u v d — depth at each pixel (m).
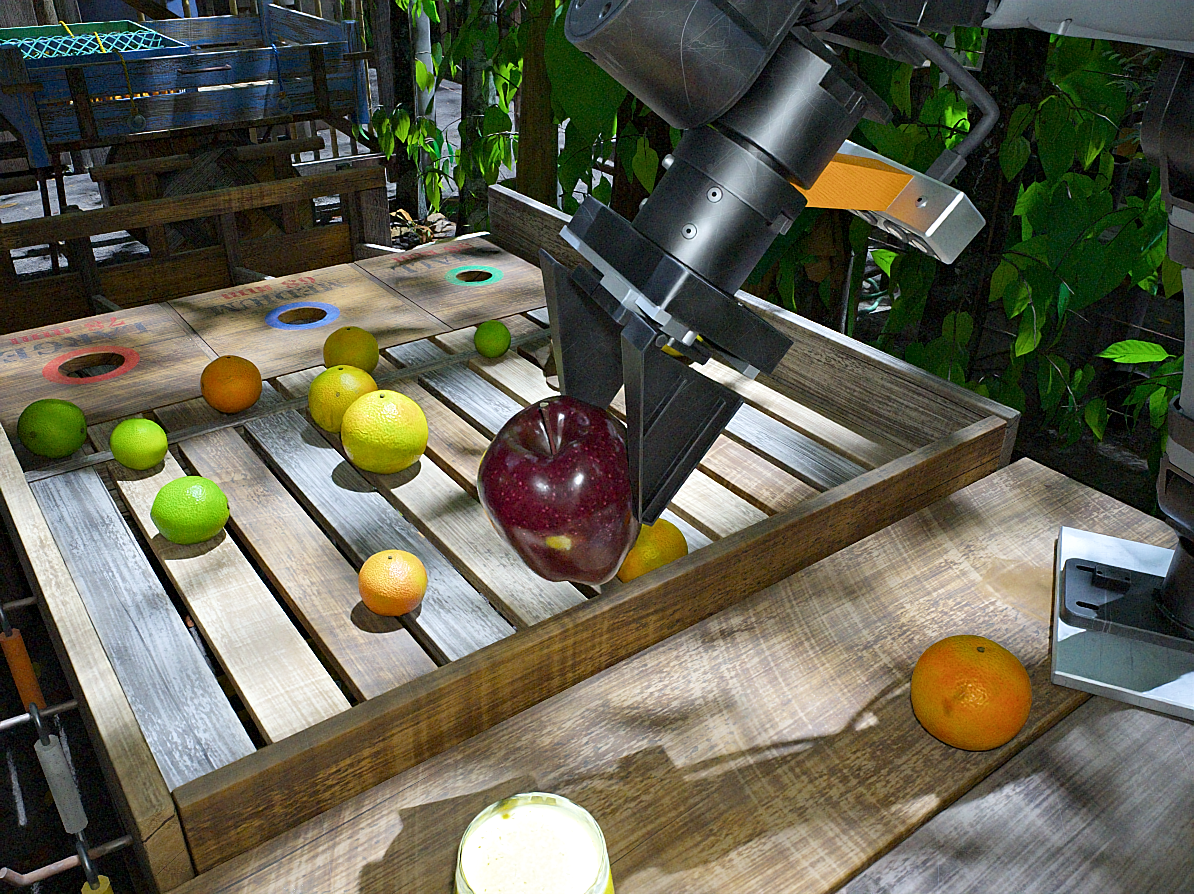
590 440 0.455
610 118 2.820
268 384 1.142
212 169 3.197
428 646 0.782
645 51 0.374
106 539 0.878
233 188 1.884
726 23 0.374
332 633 0.774
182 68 2.936
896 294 3.564
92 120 2.841
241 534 0.896
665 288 0.396
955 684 0.611
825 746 0.646
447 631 0.778
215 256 1.946
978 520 0.872
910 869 0.566
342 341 1.113
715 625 0.748
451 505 0.930
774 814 0.599
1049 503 0.897
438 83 3.244
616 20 0.365
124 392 1.118
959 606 0.770
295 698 0.713
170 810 0.534
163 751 0.670
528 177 3.296
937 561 0.820
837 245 2.211
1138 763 0.635
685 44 0.373
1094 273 2.150
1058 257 2.172
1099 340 2.762
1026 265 2.272
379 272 1.455
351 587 0.823
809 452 1.022
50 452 0.970
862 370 1.056
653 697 0.682
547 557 0.465
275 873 0.560
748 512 0.926
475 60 3.602
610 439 0.462
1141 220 2.115
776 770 0.628
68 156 4.828
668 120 0.411
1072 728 0.660
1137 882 0.560
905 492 0.866
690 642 0.731
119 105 2.877
